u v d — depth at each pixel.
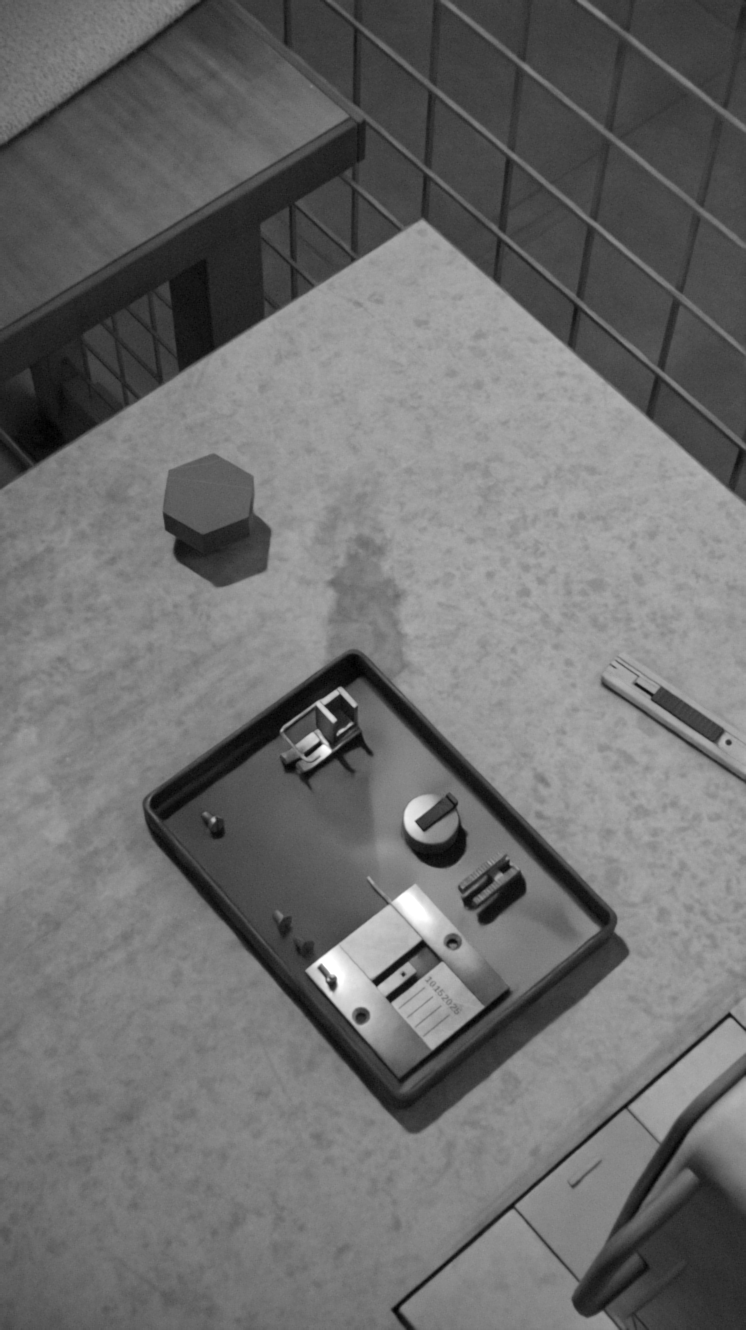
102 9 1.013
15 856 0.819
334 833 0.823
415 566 0.893
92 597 0.883
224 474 0.883
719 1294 0.528
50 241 0.948
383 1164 0.757
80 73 0.994
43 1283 0.733
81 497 0.910
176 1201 0.749
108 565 0.892
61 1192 0.750
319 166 0.993
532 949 0.798
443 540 0.900
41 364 1.748
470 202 2.001
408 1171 0.755
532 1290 0.731
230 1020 0.785
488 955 0.797
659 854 0.823
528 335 0.961
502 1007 0.786
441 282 0.977
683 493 0.915
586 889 0.798
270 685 0.861
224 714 0.854
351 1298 0.731
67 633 0.873
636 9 2.144
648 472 0.921
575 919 0.805
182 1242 0.741
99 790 0.835
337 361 0.952
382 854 0.818
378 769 0.838
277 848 0.819
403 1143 0.761
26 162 0.974
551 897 0.810
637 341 1.913
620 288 1.947
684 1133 0.501
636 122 2.060
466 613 0.881
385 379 0.946
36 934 0.802
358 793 0.832
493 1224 0.759
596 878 0.817
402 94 2.076
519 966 0.794
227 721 0.852
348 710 0.833
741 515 0.909
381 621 0.878
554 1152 0.760
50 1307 0.728
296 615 0.879
